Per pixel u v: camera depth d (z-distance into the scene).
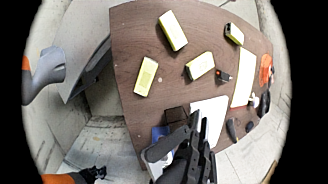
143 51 0.284
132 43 0.273
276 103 0.529
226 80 0.292
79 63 0.391
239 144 0.519
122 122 1.081
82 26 0.326
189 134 0.099
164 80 0.318
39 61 0.165
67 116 0.686
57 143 0.437
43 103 0.340
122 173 0.524
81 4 0.275
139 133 0.391
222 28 0.255
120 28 0.254
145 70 0.268
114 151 0.703
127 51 0.281
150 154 0.064
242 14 0.732
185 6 0.236
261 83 0.342
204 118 0.131
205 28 0.260
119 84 0.315
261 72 0.310
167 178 0.060
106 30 0.355
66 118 0.664
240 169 0.332
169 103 0.347
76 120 0.839
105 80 1.043
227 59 0.295
